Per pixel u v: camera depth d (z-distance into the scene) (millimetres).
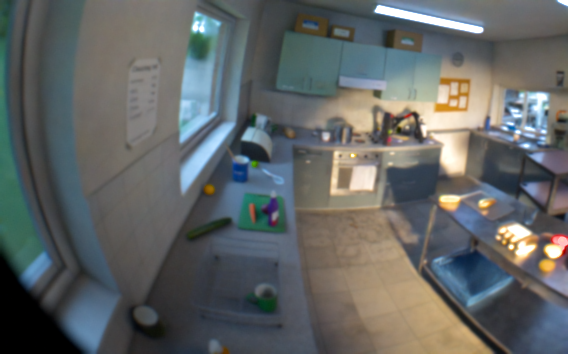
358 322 750
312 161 2252
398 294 1071
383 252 1602
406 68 3202
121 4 394
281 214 1003
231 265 512
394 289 1125
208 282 365
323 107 2951
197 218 698
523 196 2443
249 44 2323
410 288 1144
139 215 326
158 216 432
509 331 526
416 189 2653
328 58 2808
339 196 2265
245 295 387
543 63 3255
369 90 3255
